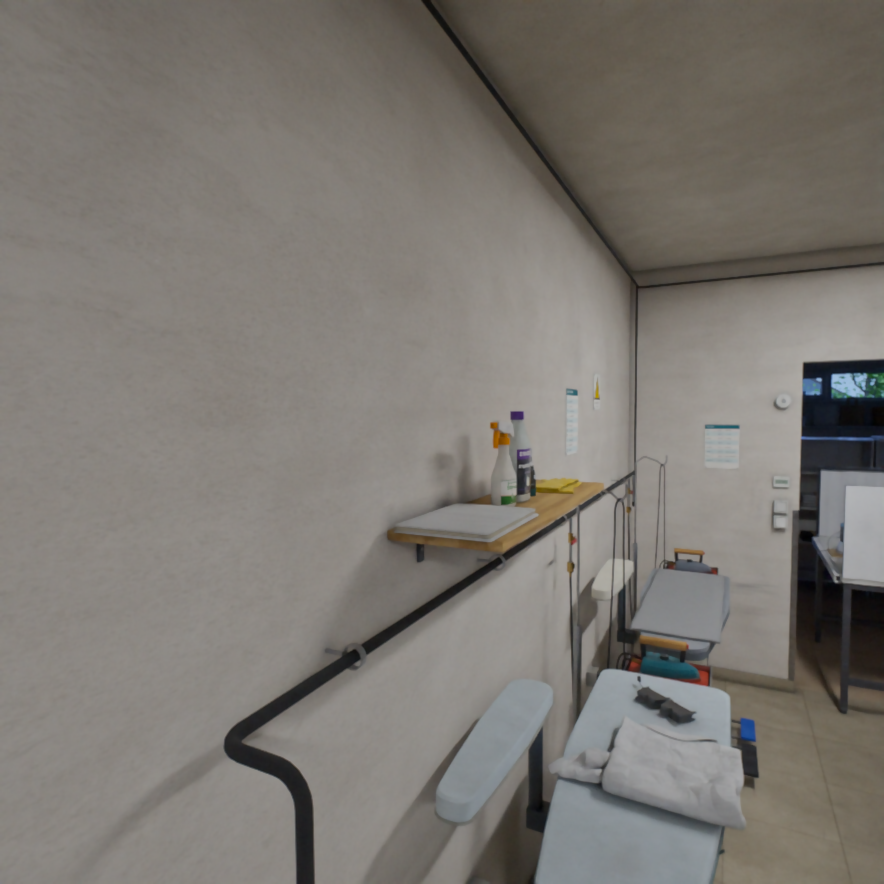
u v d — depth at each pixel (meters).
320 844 1.031
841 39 1.523
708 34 1.499
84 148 0.635
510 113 1.648
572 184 2.485
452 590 1.351
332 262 1.032
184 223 0.752
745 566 3.839
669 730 1.691
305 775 0.990
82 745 0.644
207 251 0.786
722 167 2.322
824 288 3.561
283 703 0.836
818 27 1.475
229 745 0.727
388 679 1.229
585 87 1.740
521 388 1.980
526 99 1.805
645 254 3.611
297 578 0.963
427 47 1.335
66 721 0.628
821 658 4.249
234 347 0.832
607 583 2.650
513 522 1.230
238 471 0.843
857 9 1.409
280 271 0.914
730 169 2.342
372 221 1.144
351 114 1.075
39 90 0.593
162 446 0.729
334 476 1.048
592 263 2.950
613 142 2.099
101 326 0.655
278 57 0.901
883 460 5.802
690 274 3.900
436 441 1.412
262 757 0.700
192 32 0.758
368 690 1.161
